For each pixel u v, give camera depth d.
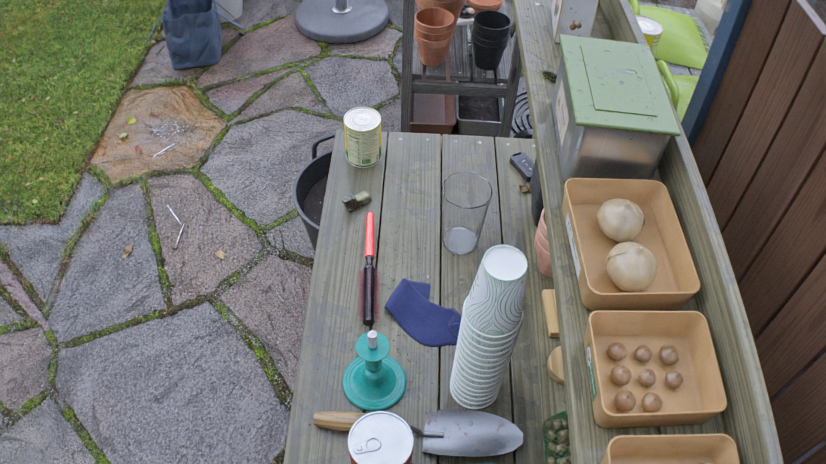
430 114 2.503
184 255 2.198
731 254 0.871
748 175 0.824
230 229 2.278
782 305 0.725
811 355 0.643
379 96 2.785
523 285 0.742
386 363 1.006
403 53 1.966
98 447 1.724
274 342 1.985
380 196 1.249
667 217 0.686
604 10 1.007
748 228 0.821
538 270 1.142
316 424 0.929
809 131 0.666
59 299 2.056
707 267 0.619
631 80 0.715
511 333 0.794
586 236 0.698
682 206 0.691
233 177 2.445
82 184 2.412
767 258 0.765
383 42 3.066
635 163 0.708
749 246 0.816
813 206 0.658
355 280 1.119
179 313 2.039
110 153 2.530
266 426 1.800
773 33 0.740
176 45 2.790
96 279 2.117
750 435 0.498
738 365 0.536
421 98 2.568
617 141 0.685
